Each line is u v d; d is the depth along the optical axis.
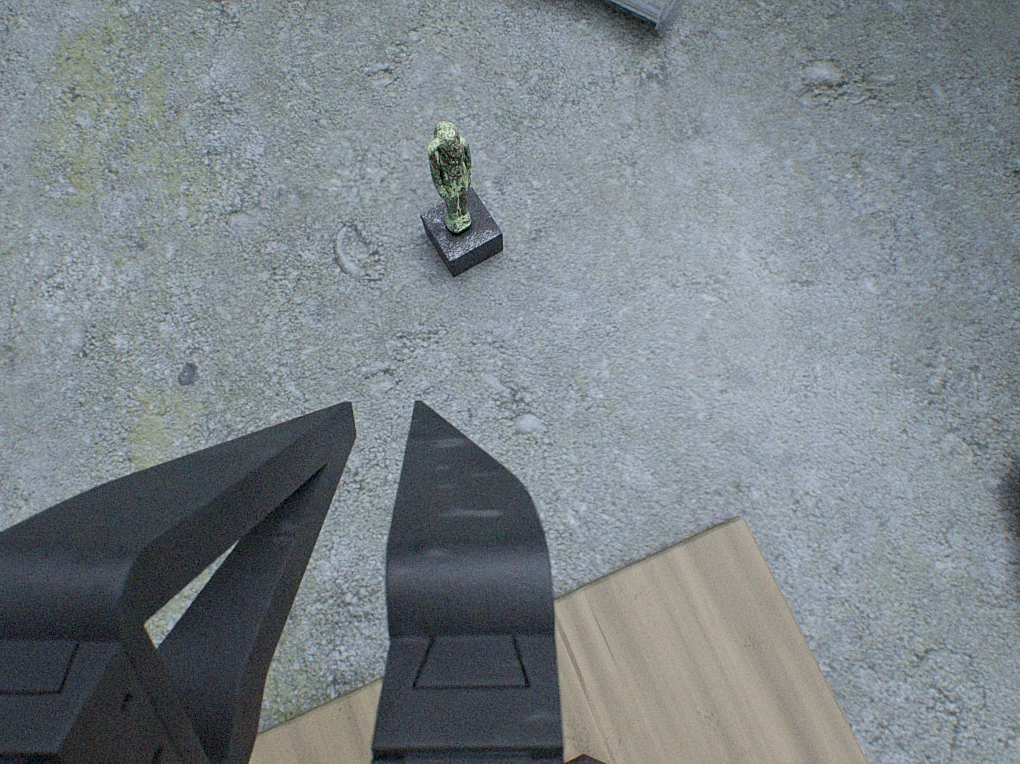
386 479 0.366
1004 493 0.361
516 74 0.436
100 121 0.429
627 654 0.328
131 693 0.072
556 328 0.389
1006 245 0.401
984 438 0.369
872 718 0.332
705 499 0.362
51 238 0.407
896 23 0.445
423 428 0.120
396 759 0.060
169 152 0.422
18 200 0.414
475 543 0.073
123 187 0.416
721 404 0.376
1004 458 0.366
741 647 0.329
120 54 0.443
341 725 0.321
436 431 0.118
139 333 0.390
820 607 0.346
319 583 0.351
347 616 0.347
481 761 0.060
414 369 0.383
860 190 0.411
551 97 0.431
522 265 0.400
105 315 0.393
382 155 0.421
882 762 0.327
